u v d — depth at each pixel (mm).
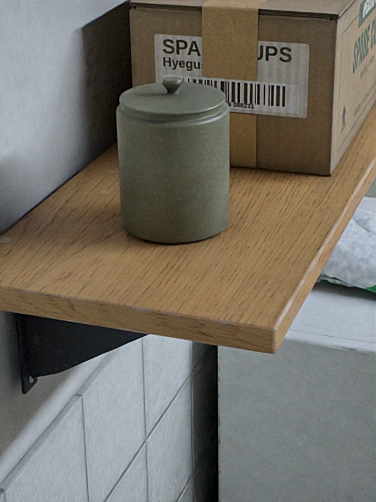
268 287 759
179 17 930
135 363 1170
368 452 1327
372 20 1043
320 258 810
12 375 919
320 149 937
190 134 788
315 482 1372
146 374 1208
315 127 930
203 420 1441
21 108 873
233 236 837
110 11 1010
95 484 1108
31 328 899
